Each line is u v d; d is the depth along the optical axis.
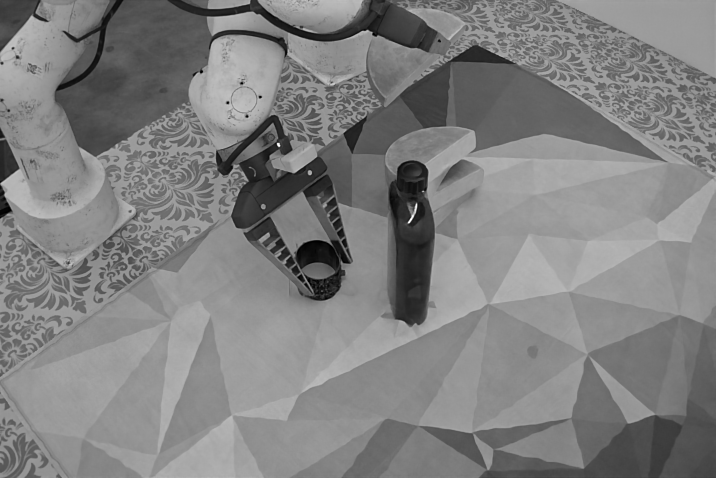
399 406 0.786
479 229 0.950
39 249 0.943
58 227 0.891
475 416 0.776
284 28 0.644
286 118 1.104
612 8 1.243
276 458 0.748
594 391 0.790
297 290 0.891
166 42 2.761
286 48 0.724
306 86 1.155
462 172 0.940
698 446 0.739
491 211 0.971
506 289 0.886
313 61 1.159
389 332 0.848
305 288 0.842
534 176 1.013
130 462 0.744
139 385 0.806
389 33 0.697
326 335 0.848
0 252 0.941
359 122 1.093
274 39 0.707
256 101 0.717
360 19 0.658
